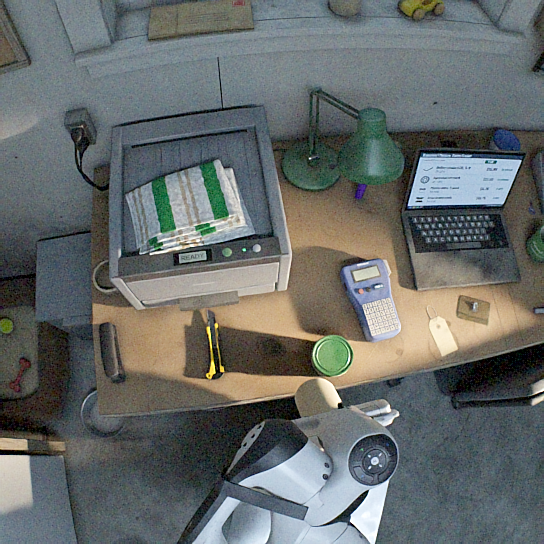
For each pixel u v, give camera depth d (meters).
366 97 1.183
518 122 1.353
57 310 1.460
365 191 1.263
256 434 0.583
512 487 1.646
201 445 1.695
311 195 1.251
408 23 0.901
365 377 1.081
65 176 1.281
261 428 0.590
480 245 1.199
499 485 1.651
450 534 1.578
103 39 0.825
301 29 0.875
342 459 0.548
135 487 1.618
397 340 1.116
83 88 0.966
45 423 1.613
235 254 0.933
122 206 0.983
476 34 0.914
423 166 1.095
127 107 1.068
